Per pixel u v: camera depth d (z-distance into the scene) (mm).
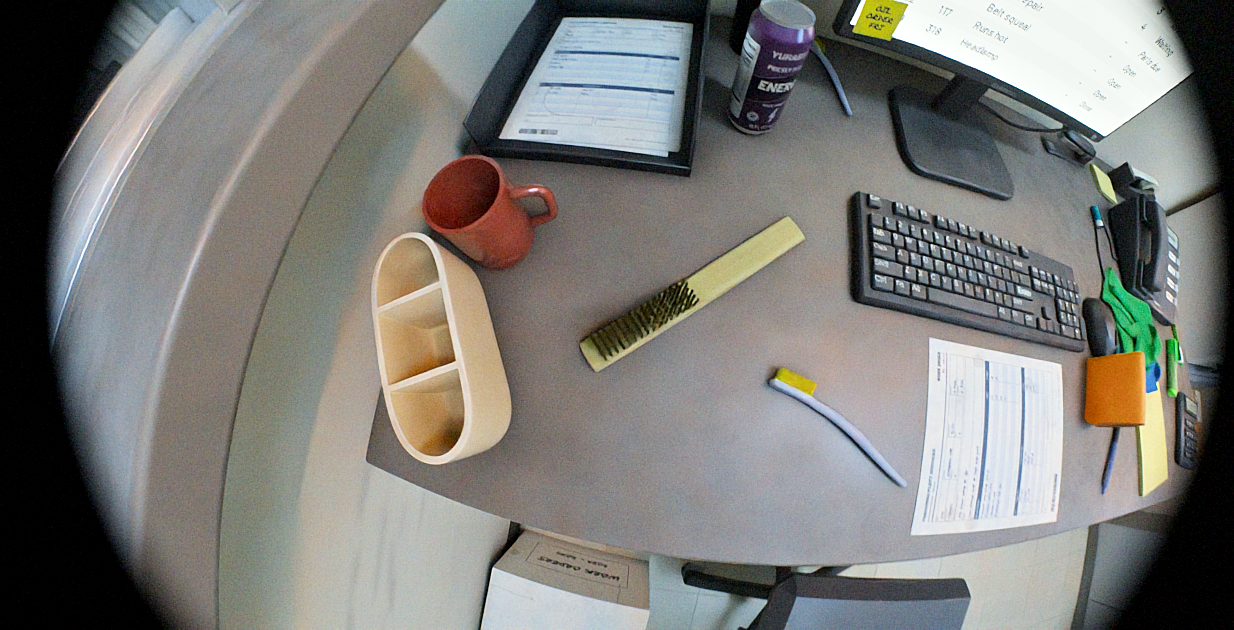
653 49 441
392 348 246
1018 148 403
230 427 72
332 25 90
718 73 432
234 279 74
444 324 315
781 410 293
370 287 302
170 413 51
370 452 281
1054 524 219
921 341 308
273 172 83
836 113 409
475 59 391
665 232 353
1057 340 281
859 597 398
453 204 307
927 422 279
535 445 288
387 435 288
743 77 324
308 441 227
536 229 357
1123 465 222
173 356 54
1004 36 226
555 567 704
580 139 387
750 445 284
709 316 324
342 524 257
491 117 382
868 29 286
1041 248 340
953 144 380
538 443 288
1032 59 231
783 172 376
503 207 269
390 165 300
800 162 381
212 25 110
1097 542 614
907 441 276
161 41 95
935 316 304
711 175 375
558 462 283
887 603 384
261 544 160
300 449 217
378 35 109
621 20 469
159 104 90
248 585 136
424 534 412
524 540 800
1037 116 428
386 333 245
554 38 458
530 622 580
